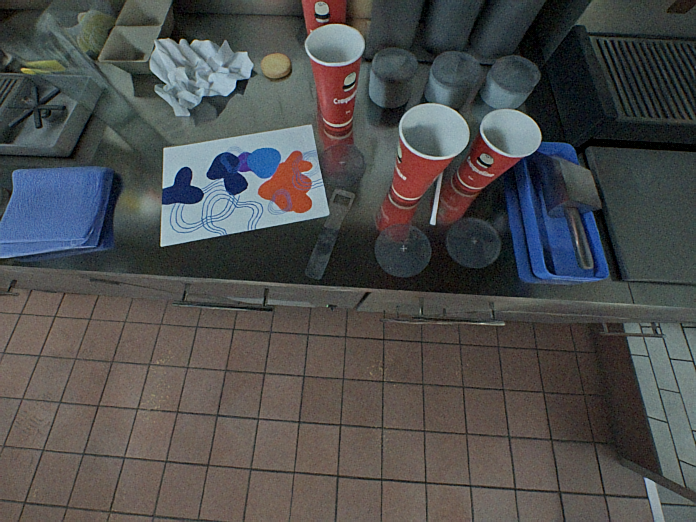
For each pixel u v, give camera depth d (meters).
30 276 0.516
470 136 0.454
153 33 0.498
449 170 0.431
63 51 0.531
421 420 1.084
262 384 1.133
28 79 0.474
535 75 0.448
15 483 1.016
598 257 0.360
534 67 0.509
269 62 0.501
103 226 0.400
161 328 1.209
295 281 0.371
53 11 0.575
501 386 1.124
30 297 1.259
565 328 1.202
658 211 0.389
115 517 0.982
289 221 0.401
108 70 0.512
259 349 1.178
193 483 1.017
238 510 0.989
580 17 0.434
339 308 1.236
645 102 0.403
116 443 1.061
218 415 1.096
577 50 0.434
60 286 0.758
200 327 1.214
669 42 0.446
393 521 0.977
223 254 0.385
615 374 1.070
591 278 0.343
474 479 1.018
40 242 0.374
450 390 1.121
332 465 1.035
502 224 0.398
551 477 1.018
